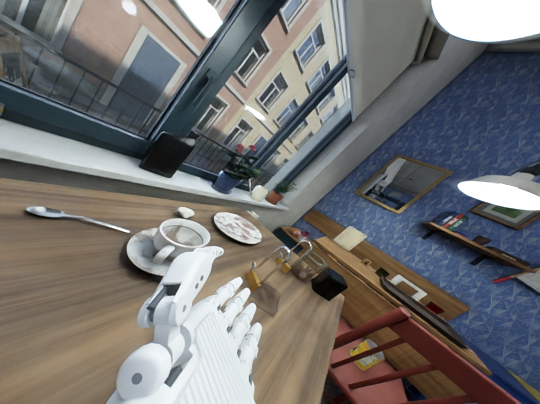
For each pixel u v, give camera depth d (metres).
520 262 1.106
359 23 0.714
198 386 0.067
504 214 1.297
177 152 0.549
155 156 0.532
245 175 0.759
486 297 1.256
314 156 1.409
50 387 0.129
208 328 0.093
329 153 1.387
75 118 0.429
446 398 0.400
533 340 1.117
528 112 1.362
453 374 0.386
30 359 0.136
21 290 0.168
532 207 0.810
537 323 1.124
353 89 1.011
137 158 0.605
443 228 1.293
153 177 0.532
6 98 0.350
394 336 0.757
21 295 0.165
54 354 0.144
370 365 0.625
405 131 1.773
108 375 0.149
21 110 0.372
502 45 1.498
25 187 0.279
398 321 0.448
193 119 0.620
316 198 1.918
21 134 0.364
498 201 0.930
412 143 1.717
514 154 1.348
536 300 1.146
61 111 0.407
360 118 1.323
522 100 1.394
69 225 0.259
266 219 1.464
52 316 0.164
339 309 0.458
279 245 0.648
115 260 0.248
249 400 0.089
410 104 1.475
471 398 0.371
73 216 0.267
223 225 0.526
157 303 0.074
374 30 0.788
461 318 1.293
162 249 0.242
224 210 0.674
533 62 1.413
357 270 0.929
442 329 0.719
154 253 0.289
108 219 0.312
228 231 0.504
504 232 1.283
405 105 1.421
